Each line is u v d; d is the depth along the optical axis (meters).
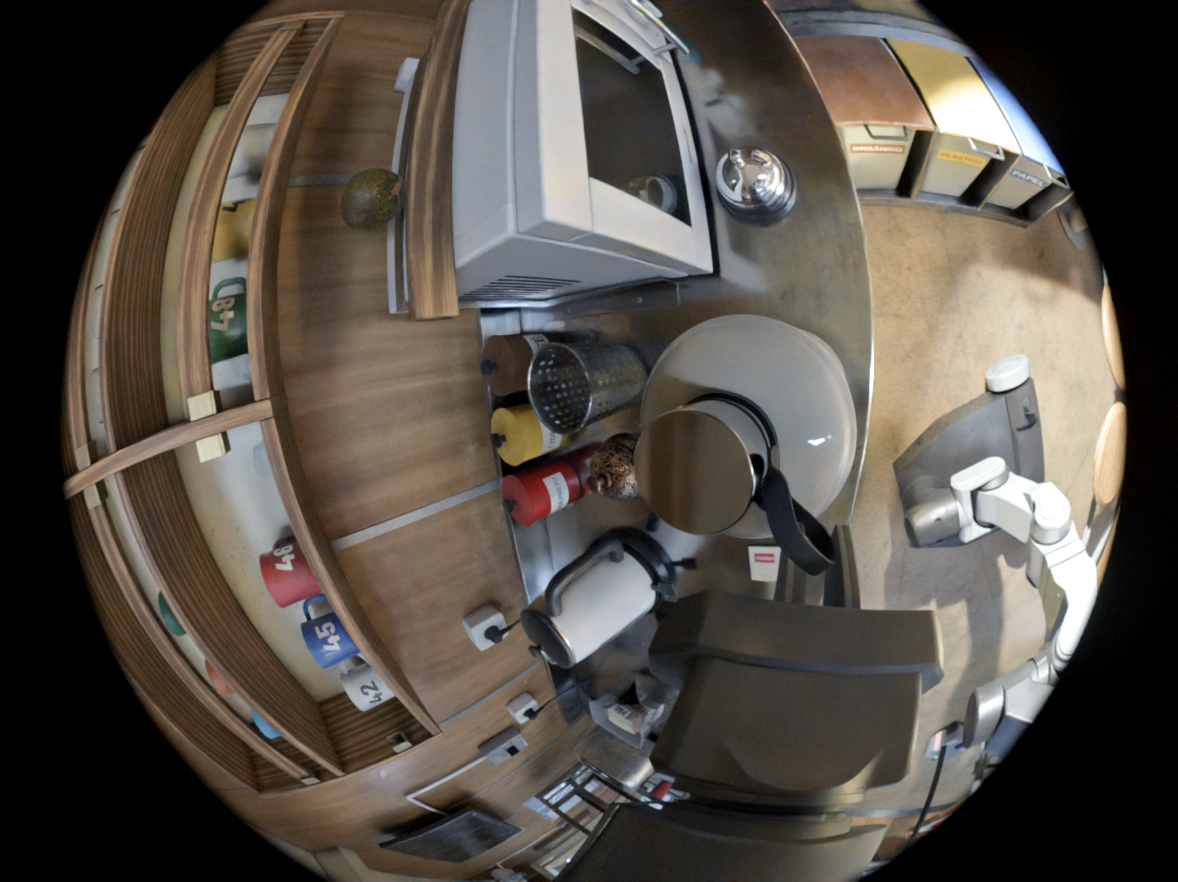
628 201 0.218
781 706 0.057
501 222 0.188
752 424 0.123
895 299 0.733
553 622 0.405
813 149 0.222
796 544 0.098
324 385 0.385
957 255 0.501
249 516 0.288
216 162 0.082
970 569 0.585
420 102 0.173
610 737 0.717
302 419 0.362
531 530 0.701
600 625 0.426
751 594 0.414
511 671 0.710
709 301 0.372
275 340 0.277
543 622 0.404
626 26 0.182
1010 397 0.382
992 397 0.465
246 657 0.181
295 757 0.161
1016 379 0.353
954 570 0.647
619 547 0.486
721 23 0.188
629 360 0.425
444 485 0.561
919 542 0.566
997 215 0.275
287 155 0.182
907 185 0.506
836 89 0.296
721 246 0.340
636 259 0.285
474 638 0.573
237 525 0.269
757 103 0.235
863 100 0.269
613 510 0.571
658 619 0.110
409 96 0.278
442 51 0.162
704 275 0.366
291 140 0.174
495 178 0.183
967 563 0.601
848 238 0.239
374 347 0.440
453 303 0.241
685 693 0.072
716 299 0.365
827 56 0.250
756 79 0.217
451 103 0.195
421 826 0.380
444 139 0.203
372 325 0.431
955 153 0.219
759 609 0.087
